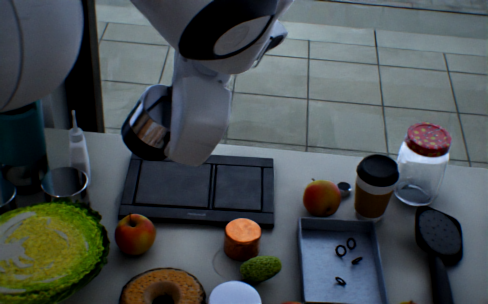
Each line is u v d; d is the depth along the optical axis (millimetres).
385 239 1208
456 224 1223
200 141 815
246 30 703
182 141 813
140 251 1128
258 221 1205
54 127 1415
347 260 1163
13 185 1156
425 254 1188
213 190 1255
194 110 802
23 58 478
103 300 1082
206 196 1240
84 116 1508
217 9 661
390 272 1155
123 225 1127
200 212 1213
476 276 1158
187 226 1205
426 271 1161
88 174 1241
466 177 1337
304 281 1092
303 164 1338
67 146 1339
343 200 1273
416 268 1164
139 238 1116
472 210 1272
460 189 1311
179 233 1192
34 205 1103
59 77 522
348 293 1113
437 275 1126
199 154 828
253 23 700
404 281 1143
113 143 1352
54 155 1318
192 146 819
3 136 1161
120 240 1120
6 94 484
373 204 1194
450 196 1296
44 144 1216
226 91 840
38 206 1103
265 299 1101
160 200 1226
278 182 1298
